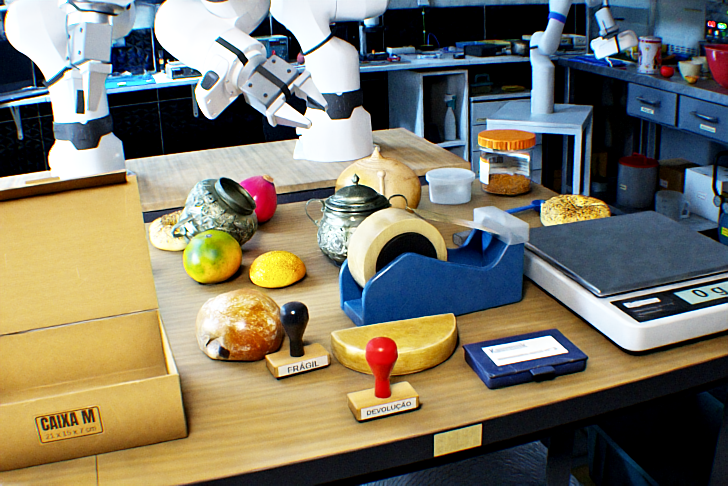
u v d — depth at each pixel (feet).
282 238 3.984
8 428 2.108
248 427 2.368
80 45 3.131
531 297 3.184
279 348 2.856
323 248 3.520
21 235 2.622
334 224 3.455
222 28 3.698
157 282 3.495
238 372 2.696
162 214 4.656
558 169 14.005
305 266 3.610
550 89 10.289
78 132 4.749
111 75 12.110
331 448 2.250
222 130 13.055
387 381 2.381
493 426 2.376
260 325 2.742
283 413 2.438
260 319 2.752
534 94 10.386
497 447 2.561
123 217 2.739
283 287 3.389
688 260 3.028
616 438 5.296
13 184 5.229
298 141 5.854
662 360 2.630
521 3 14.023
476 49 12.377
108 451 2.241
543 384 2.533
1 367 2.529
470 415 2.383
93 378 2.654
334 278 3.462
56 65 4.588
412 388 2.440
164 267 3.667
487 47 12.331
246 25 3.854
